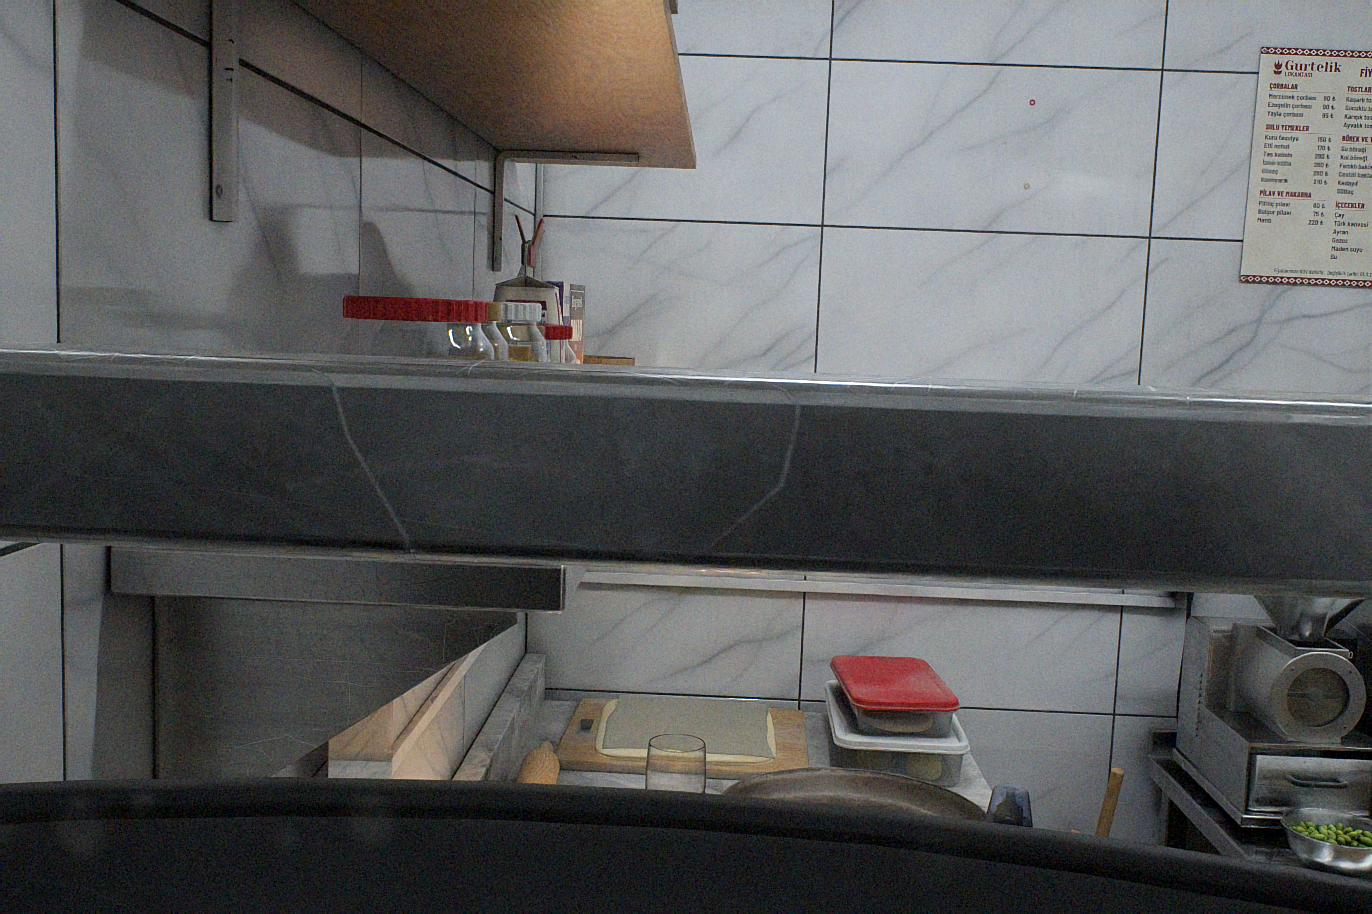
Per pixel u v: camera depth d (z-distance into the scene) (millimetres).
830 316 2517
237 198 948
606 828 134
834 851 131
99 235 767
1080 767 2595
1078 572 162
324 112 1182
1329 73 2437
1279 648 2206
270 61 1038
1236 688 2314
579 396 161
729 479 161
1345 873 1990
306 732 880
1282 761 2156
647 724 2351
